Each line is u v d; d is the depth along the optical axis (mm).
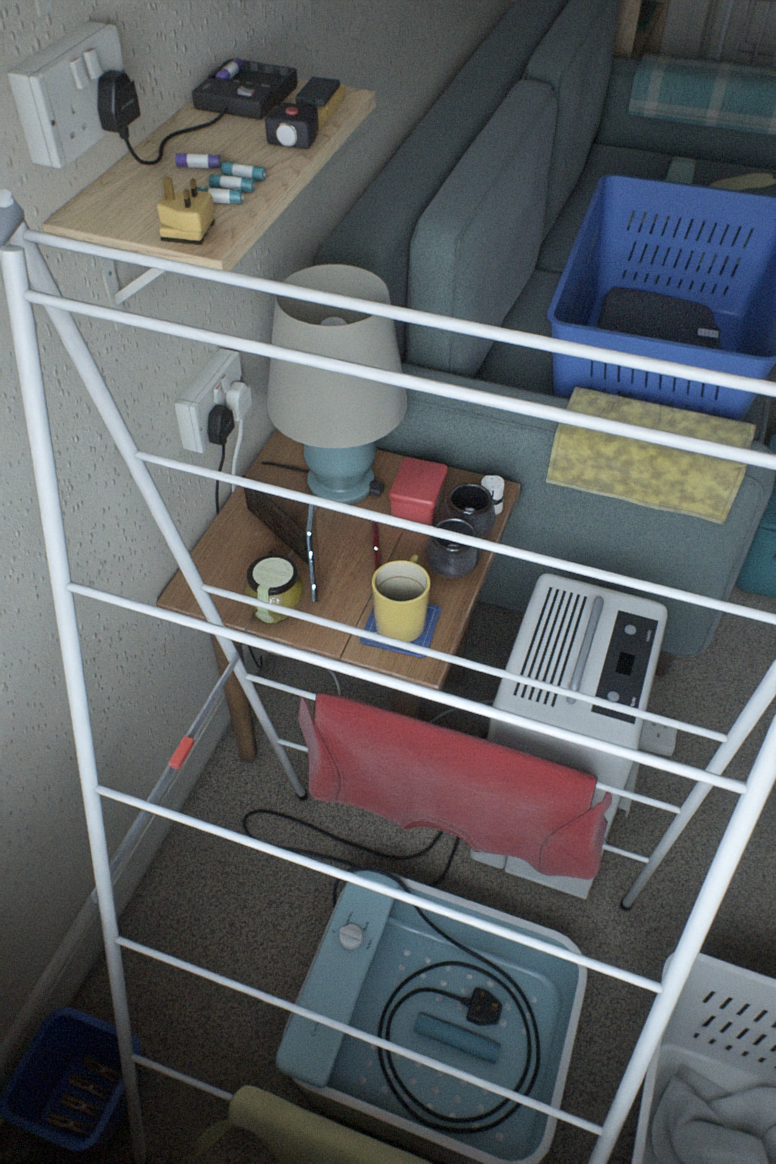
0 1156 1421
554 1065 1406
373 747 1297
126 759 1550
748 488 1534
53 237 669
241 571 1507
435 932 1598
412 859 1722
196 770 1810
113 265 1160
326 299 623
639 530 1662
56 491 751
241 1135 1436
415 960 1574
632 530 1667
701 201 1978
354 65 1699
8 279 651
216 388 1422
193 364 1420
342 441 1437
